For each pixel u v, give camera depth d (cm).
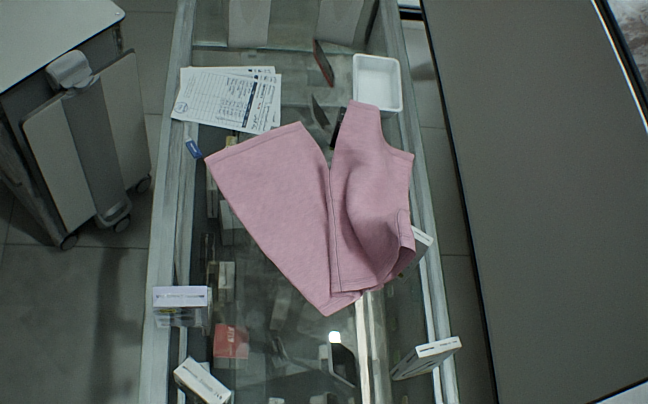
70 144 153.1
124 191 189.4
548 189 111.0
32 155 144.4
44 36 142.2
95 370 189.4
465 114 152.7
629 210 86.3
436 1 174.6
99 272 206.0
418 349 91.8
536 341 113.1
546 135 112.0
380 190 116.4
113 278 205.7
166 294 96.1
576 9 100.5
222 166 120.5
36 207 176.4
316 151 124.5
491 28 136.7
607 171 92.2
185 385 91.6
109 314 199.3
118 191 185.4
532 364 114.0
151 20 266.8
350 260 112.5
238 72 133.9
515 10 124.3
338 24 137.5
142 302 203.1
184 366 90.9
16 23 143.3
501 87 131.8
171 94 130.0
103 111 152.6
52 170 154.3
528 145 119.2
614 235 89.9
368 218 106.0
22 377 184.4
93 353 192.0
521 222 121.6
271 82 133.7
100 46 151.4
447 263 226.6
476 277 147.3
